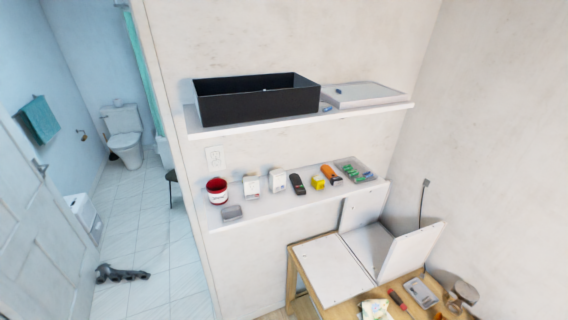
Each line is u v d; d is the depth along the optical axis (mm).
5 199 1231
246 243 1288
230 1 696
